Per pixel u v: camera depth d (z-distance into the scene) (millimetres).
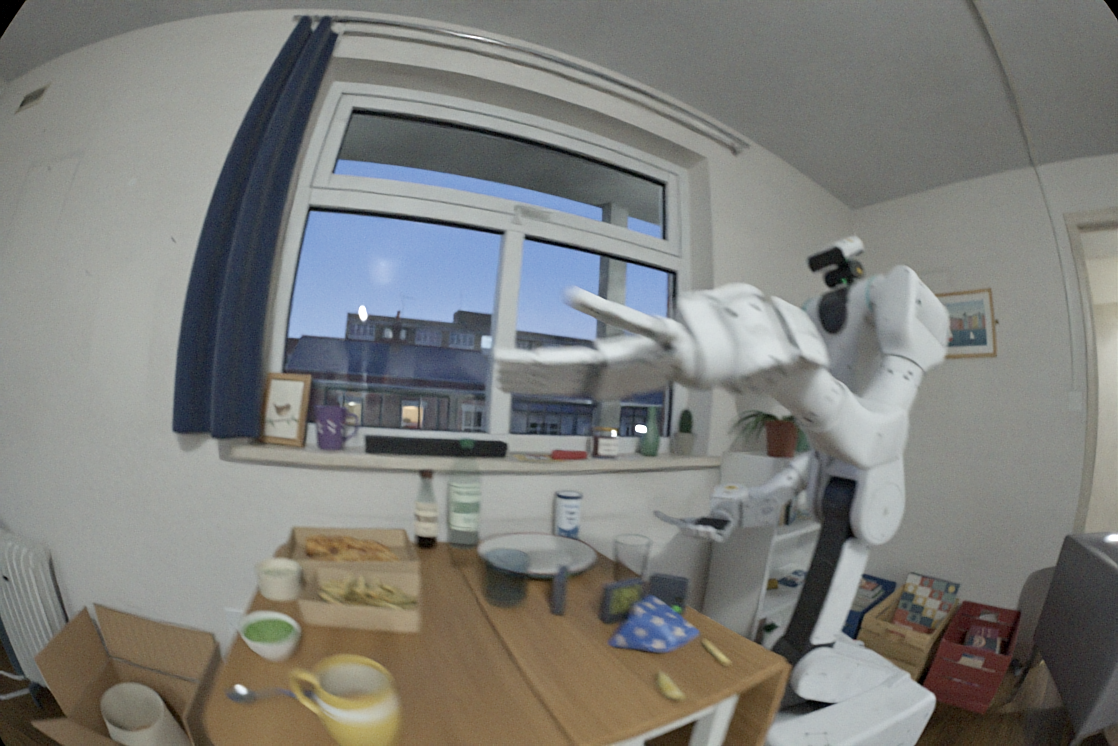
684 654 545
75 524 541
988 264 1230
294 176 929
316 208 1022
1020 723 429
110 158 561
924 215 1548
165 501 715
